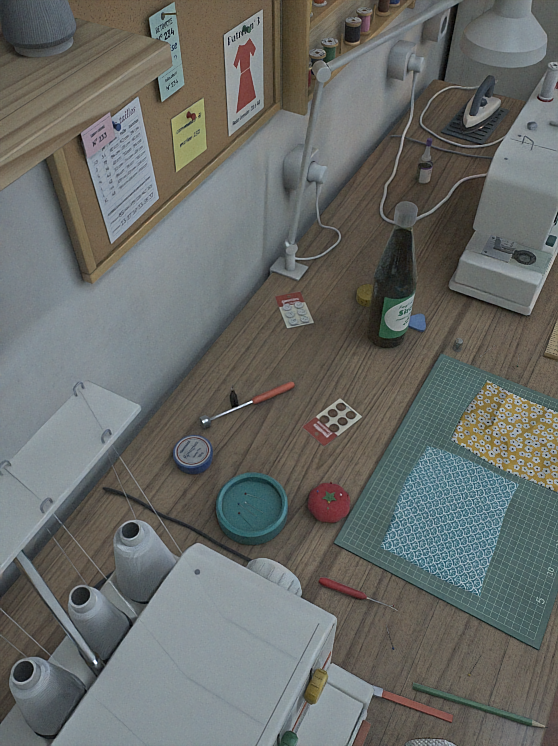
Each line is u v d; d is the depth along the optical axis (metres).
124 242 0.878
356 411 1.121
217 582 0.642
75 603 0.629
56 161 0.714
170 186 0.929
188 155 0.938
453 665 0.860
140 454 1.069
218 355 1.203
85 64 0.498
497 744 0.802
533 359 1.192
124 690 0.581
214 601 0.631
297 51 1.057
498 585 0.925
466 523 0.984
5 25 0.491
